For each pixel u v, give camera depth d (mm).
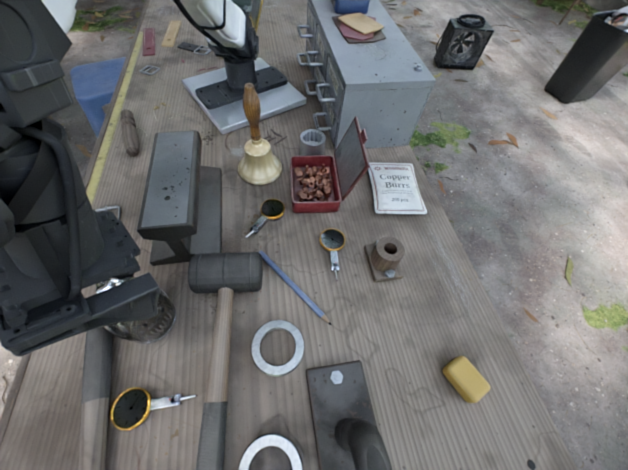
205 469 276
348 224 475
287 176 528
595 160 1840
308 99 662
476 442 321
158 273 413
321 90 621
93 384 313
